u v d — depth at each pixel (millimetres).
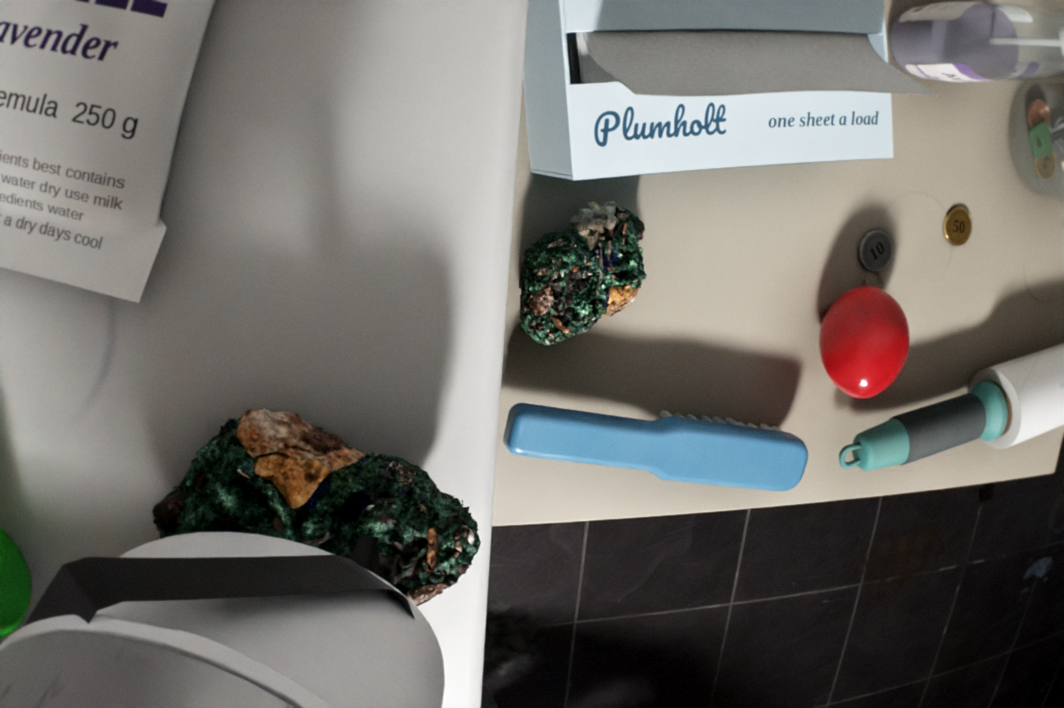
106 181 184
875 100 388
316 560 148
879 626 1677
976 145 486
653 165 365
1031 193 509
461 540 200
